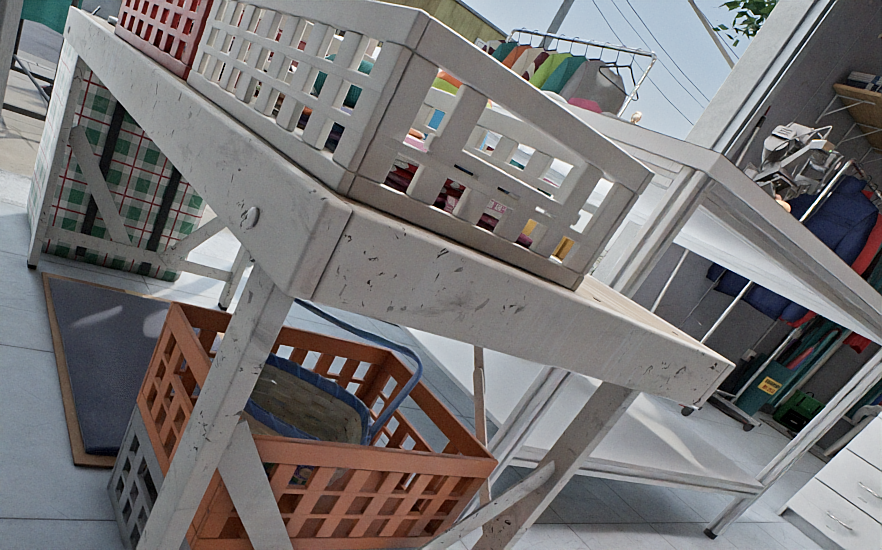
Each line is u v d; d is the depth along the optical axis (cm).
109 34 84.2
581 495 167.1
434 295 40.4
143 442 78.5
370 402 97.4
